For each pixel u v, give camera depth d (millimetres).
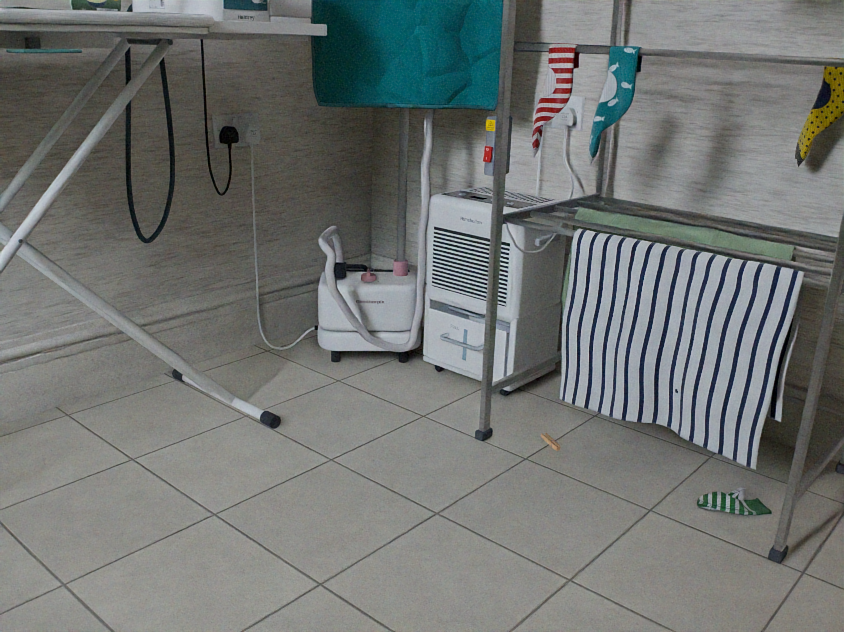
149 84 1922
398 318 2183
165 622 1229
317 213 2438
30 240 1796
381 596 1309
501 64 1571
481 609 1286
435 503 1581
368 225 2618
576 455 1784
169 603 1271
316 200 2422
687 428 1514
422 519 1527
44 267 1511
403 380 2147
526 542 1466
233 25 1553
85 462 1680
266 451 1756
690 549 1457
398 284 2170
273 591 1311
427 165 2094
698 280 1432
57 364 1899
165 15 1403
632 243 1501
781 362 1388
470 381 2155
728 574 1388
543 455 1780
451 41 1935
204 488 1603
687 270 1446
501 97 1589
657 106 1894
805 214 1728
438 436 1850
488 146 1631
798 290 1315
